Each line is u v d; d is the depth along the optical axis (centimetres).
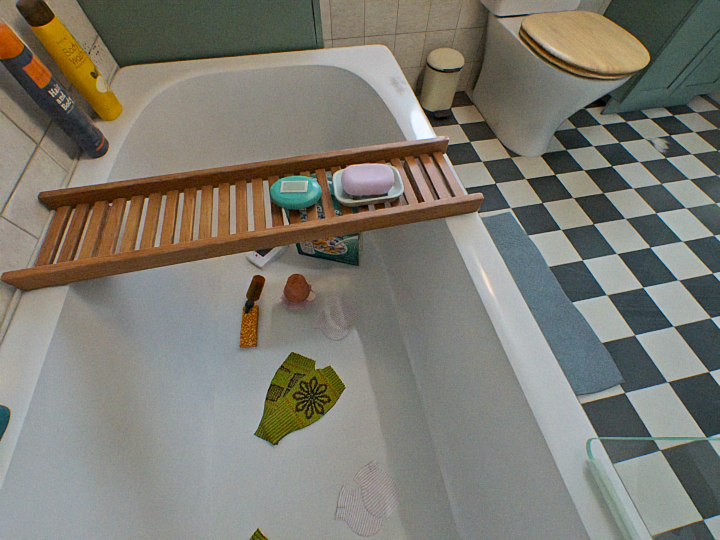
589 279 106.2
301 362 75.8
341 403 71.7
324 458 65.9
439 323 58.3
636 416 83.5
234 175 49.6
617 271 108.1
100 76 57.0
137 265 41.2
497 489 45.2
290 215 46.8
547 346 37.5
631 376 89.1
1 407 32.1
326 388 72.3
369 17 129.7
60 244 44.7
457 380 53.9
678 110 161.5
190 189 49.5
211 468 64.7
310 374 72.9
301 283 77.2
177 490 55.4
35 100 45.0
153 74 69.9
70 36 51.2
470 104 162.1
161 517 50.3
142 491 47.4
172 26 68.7
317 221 43.2
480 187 129.4
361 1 124.4
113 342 47.4
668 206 124.9
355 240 79.9
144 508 47.2
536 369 36.0
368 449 66.9
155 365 56.3
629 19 137.7
